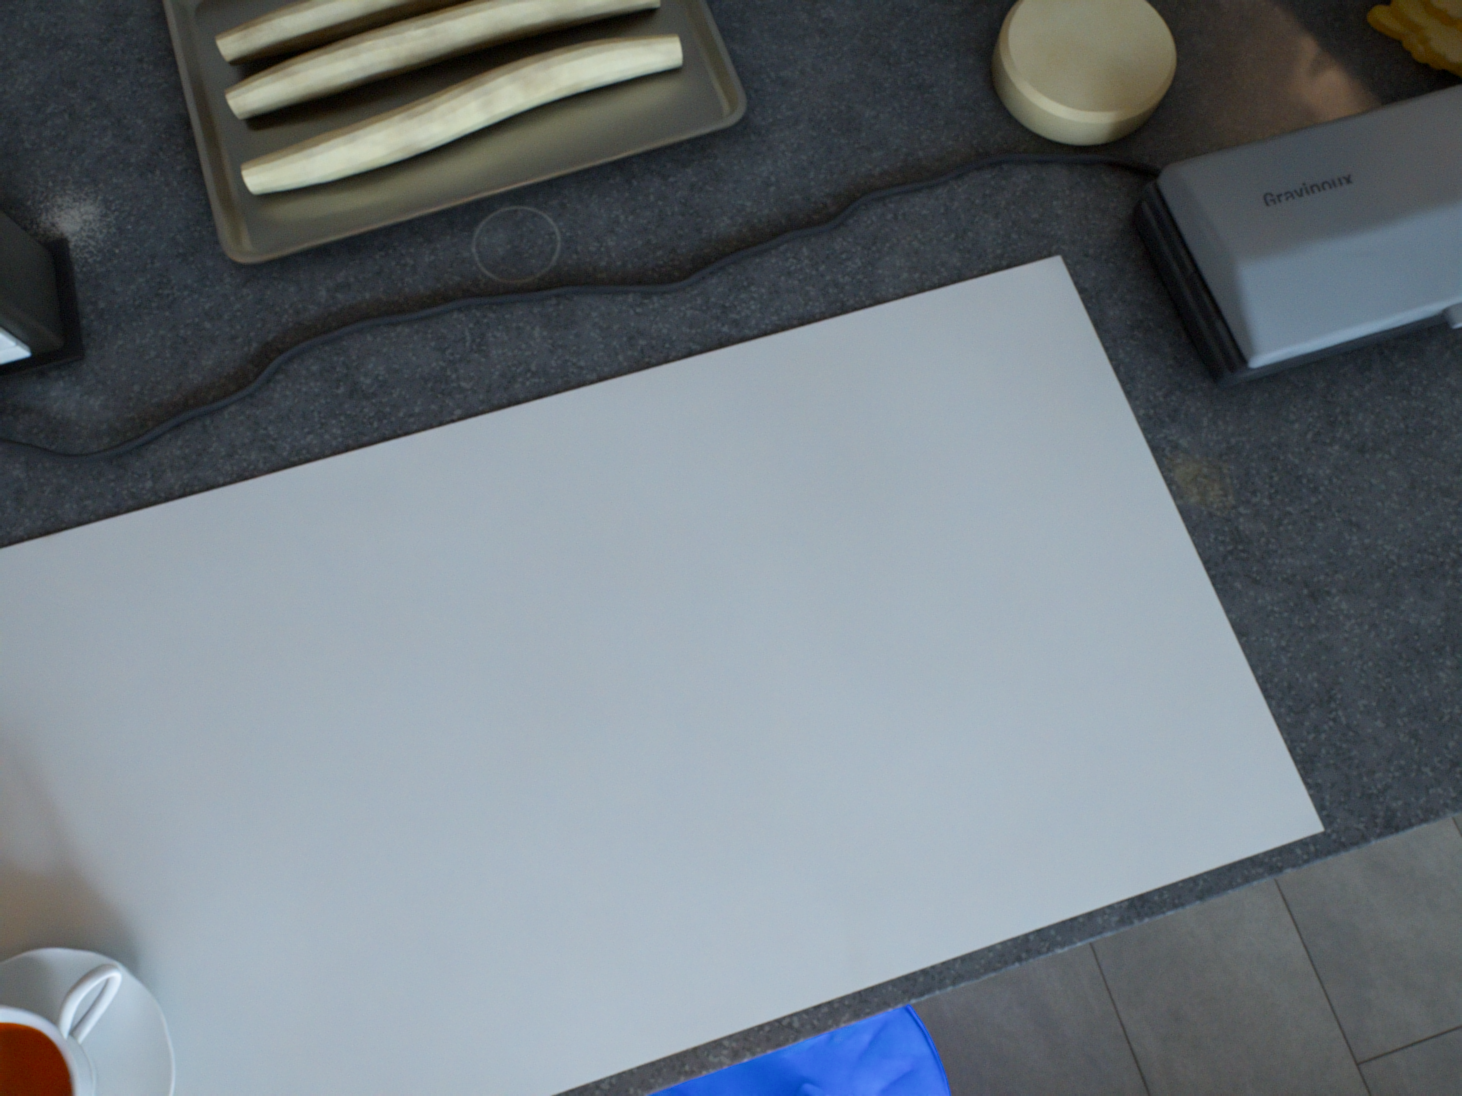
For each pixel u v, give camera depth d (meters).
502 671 0.609
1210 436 0.658
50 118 0.722
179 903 0.570
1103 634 0.618
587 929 0.568
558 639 0.615
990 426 0.657
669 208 0.704
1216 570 0.632
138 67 0.735
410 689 0.606
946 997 1.397
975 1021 1.389
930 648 0.615
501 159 0.713
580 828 0.583
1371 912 1.433
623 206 0.704
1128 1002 1.397
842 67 0.740
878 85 0.735
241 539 0.632
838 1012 0.558
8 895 0.571
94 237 0.694
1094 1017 1.391
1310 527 0.641
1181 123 0.728
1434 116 0.648
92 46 0.740
